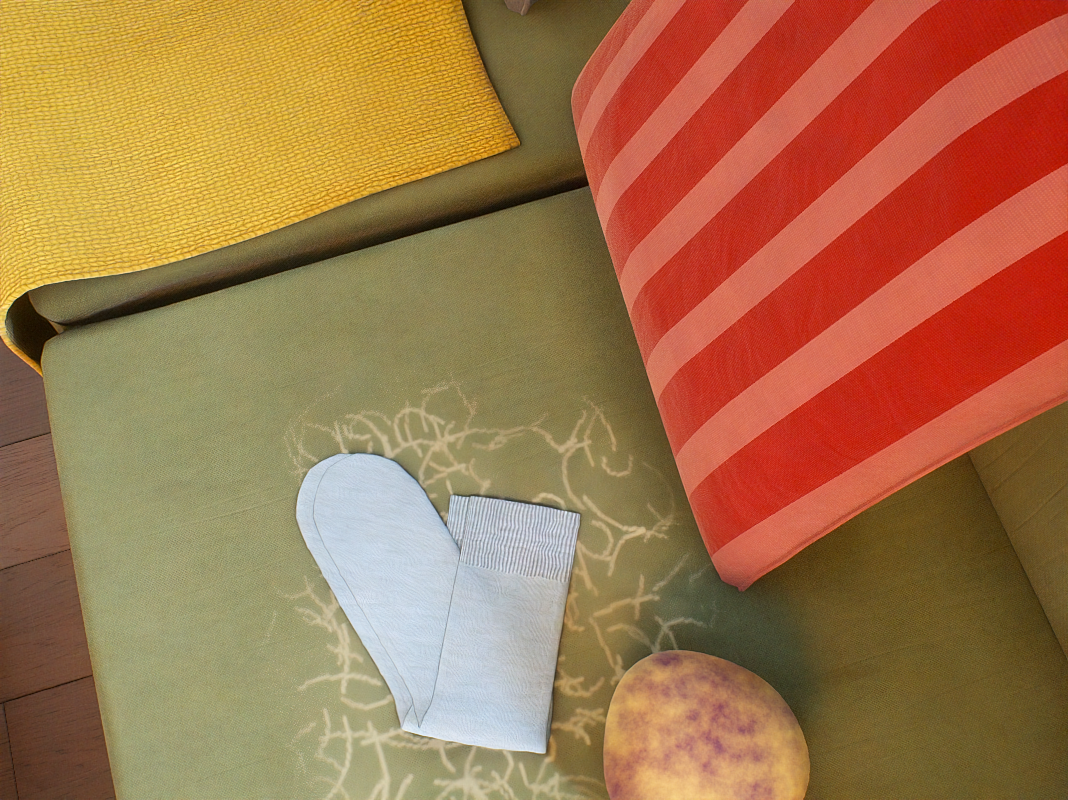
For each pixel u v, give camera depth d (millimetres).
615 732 633
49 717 1140
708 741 610
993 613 726
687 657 641
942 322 542
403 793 690
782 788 617
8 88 852
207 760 698
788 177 615
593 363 791
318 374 790
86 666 1158
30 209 806
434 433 774
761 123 630
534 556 737
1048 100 497
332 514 748
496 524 745
